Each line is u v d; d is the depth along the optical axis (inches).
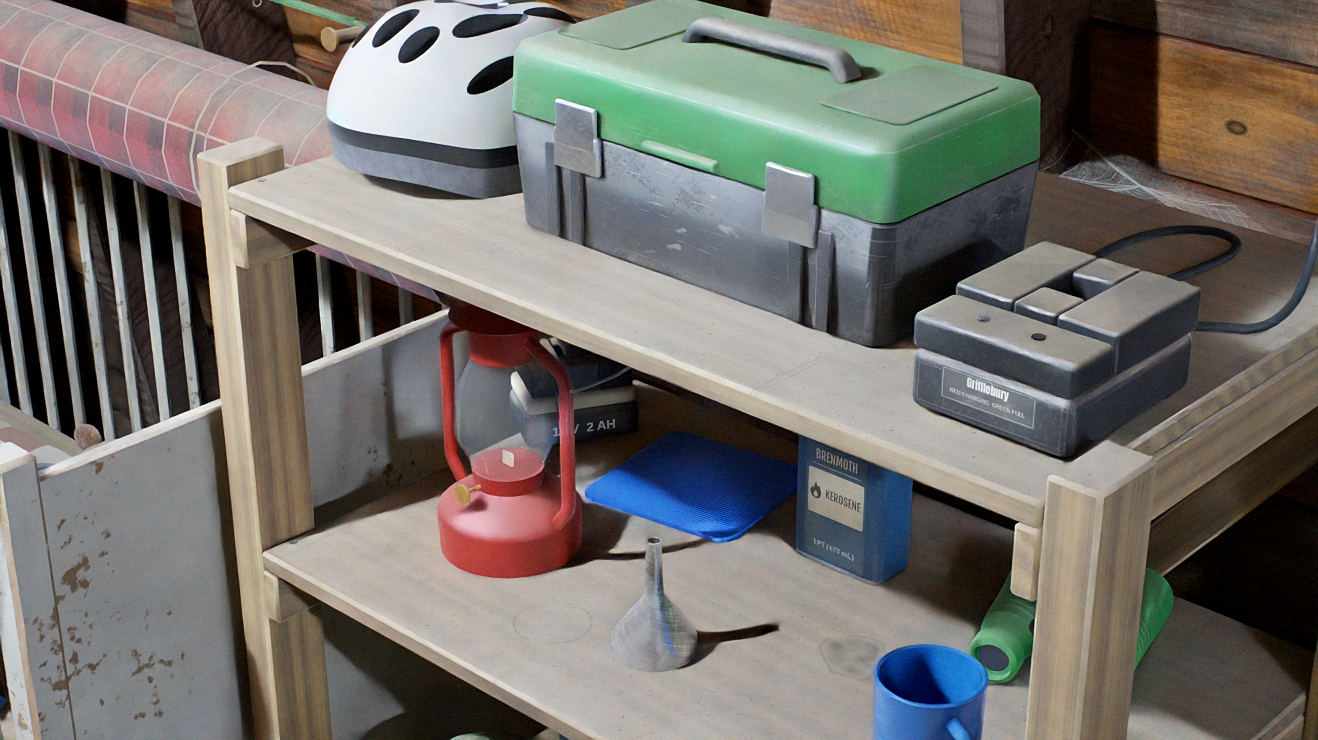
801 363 55.77
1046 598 49.68
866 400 53.78
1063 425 50.01
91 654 72.91
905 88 57.55
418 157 65.72
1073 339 50.57
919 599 70.58
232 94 86.62
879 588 71.21
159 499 73.14
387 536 74.42
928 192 55.42
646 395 84.55
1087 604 48.92
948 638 68.42
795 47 58.99
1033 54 71.86
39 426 124.00
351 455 79.37
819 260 56.26
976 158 56.70
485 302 60.54
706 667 66.92
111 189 111.88
